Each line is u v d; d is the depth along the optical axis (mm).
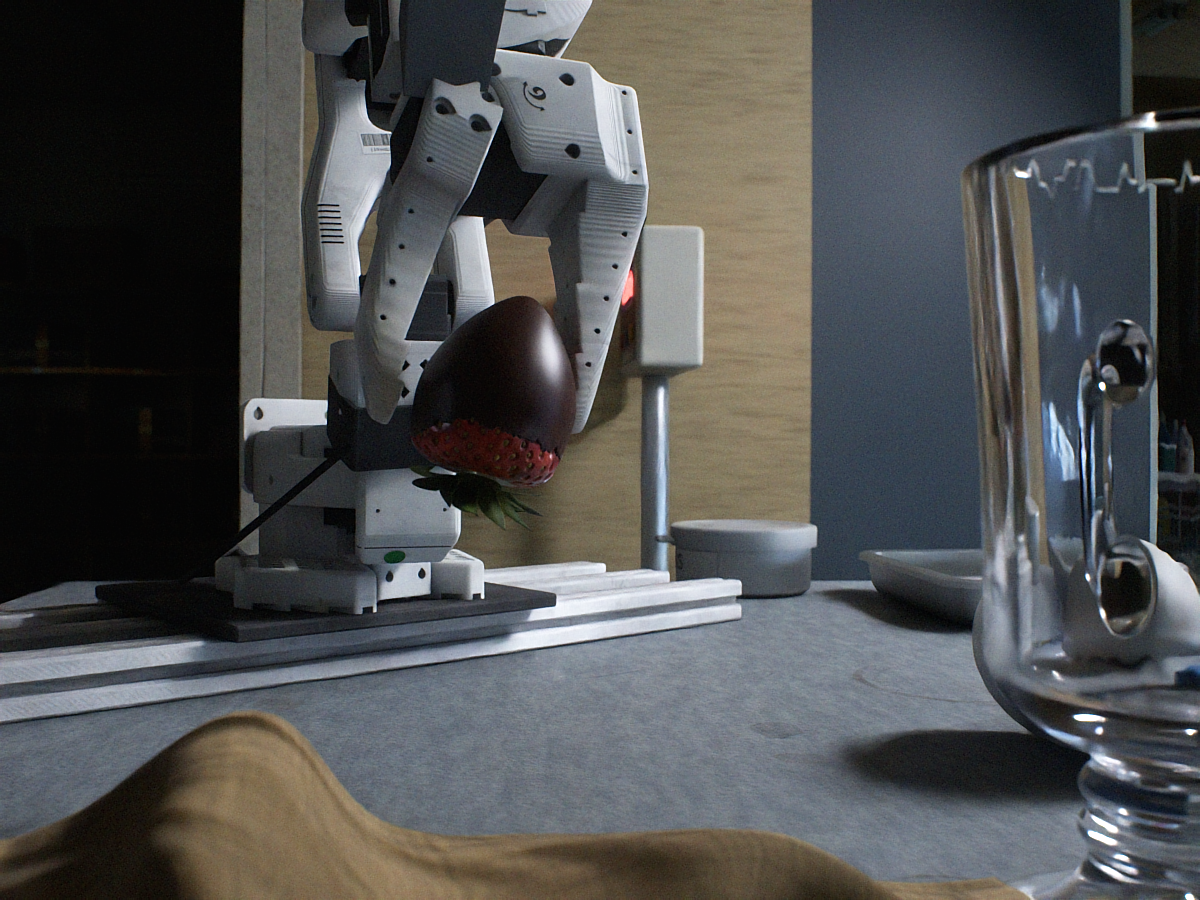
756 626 593
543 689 443
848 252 1646
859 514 1653
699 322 1251
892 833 282
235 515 5587
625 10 1509
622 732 379
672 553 1524
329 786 198
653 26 1512
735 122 1520
